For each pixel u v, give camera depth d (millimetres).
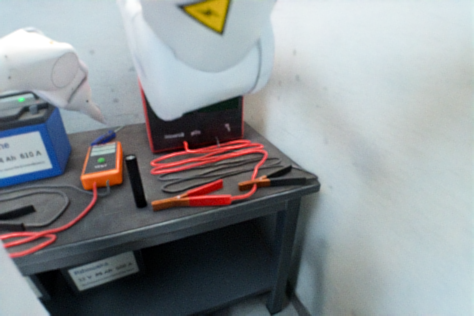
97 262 747
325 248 704
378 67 441
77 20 762
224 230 1051
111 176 591
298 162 756
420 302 430
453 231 359
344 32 497
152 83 159
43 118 572
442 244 379
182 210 528
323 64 576
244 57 168
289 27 667
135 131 912
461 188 339
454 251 360
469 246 335
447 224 368
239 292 804
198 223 530
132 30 156
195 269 883
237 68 173
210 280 844
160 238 554
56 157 625
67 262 493
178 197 532
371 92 468
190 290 810
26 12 687
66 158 709
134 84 928
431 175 384
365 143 507
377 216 508
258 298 989
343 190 594
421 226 414
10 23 680
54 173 639
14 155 575
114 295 783
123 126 917
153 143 732
